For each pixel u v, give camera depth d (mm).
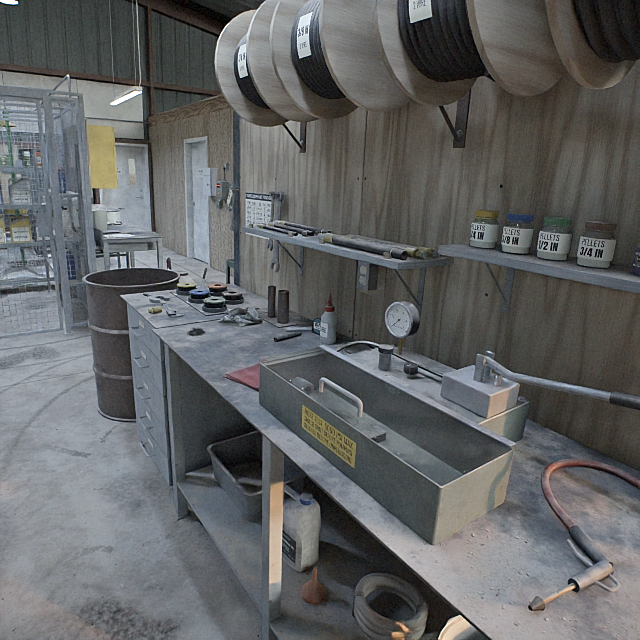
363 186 1713
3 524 1999
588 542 797
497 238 1291
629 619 672
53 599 1656
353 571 1613
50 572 1771
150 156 9696
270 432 1161
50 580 1735
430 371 1234
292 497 1607
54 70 8475
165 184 9241
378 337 1757
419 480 815
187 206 8389
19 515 2060
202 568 1839
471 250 1143
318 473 1006
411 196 1529
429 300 1526
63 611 1612
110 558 1860
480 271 1351
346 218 1818
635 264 913
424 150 1458
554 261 1032
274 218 2265
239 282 2679
